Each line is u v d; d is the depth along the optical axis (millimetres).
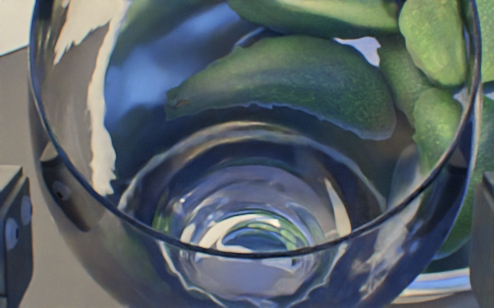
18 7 609
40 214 573
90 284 549
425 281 423
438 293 423
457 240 506
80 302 545
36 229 569
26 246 166
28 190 167
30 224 169
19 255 161
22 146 597
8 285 154
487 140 473
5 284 152
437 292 422
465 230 497
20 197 161
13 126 604
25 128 603
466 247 540
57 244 563
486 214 159
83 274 553
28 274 168
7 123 606
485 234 159
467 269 424
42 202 577
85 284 550
